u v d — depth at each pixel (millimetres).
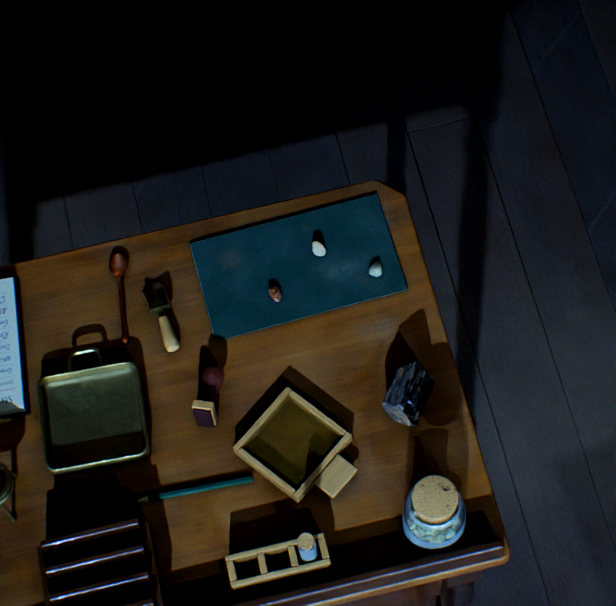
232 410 1807
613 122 2820
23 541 1755
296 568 1688
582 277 2693
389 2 2962
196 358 1838
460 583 1849
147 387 1826
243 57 2930
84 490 1777
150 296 1873
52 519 1764
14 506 1774
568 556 2486
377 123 2850
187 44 2950
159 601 1670
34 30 2985
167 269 1891
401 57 2908
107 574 1725
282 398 1790
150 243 1907
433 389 1803
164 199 2810
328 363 1825
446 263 2721
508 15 2933
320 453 1778
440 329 1835
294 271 1874
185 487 1771
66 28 2982
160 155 2849
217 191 2810
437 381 1807
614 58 2878
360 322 1845
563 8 2932
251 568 1718
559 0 2940
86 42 2966
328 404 1803
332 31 2942
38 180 2843
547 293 2684
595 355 2630
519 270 2705
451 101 2860
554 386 2610
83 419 1811
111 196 2819
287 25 2954
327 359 1827
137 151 2856
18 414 1818
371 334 1837
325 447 1766
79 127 2886
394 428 1785
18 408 1810
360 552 1726
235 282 1873
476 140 2821
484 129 2830
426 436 1779
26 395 1828
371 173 2806
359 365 1821
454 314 2678
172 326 1858
